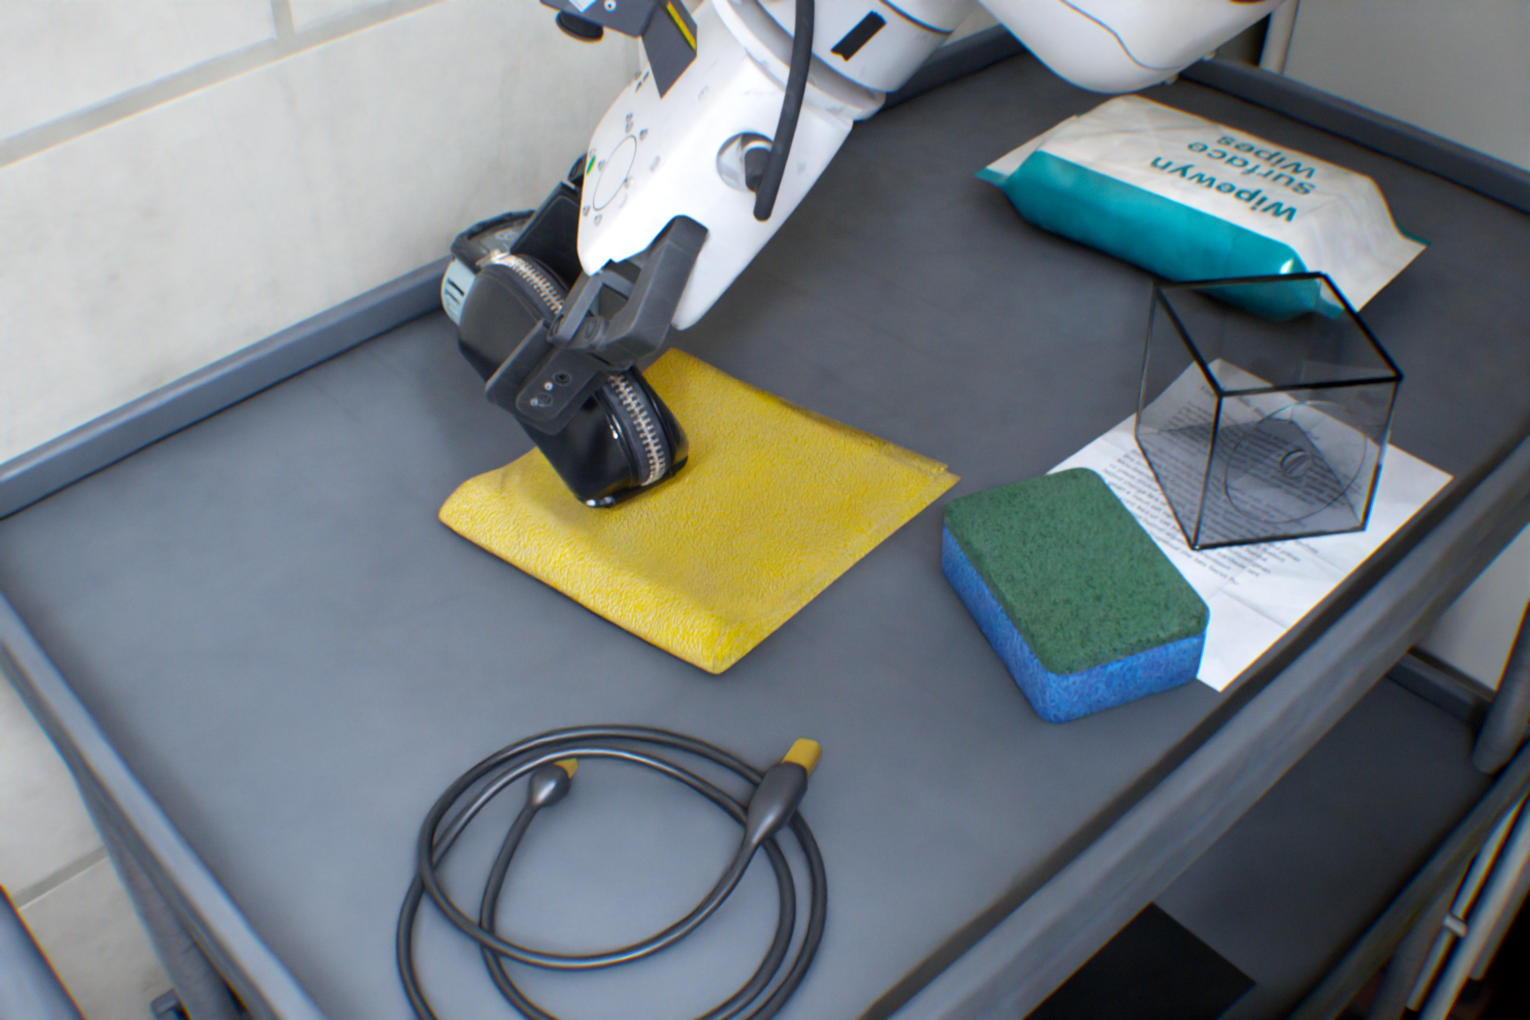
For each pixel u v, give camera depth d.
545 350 0.562
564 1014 0.467
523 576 0.625
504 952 0.477
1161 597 0.555
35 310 0.698
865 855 0.512
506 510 0.636
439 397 0.723
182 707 0.572
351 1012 0.468
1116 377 0.719
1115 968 0.895
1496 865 1.370
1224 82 0.952
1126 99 0.831
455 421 0.708
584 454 0.583
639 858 0.514
